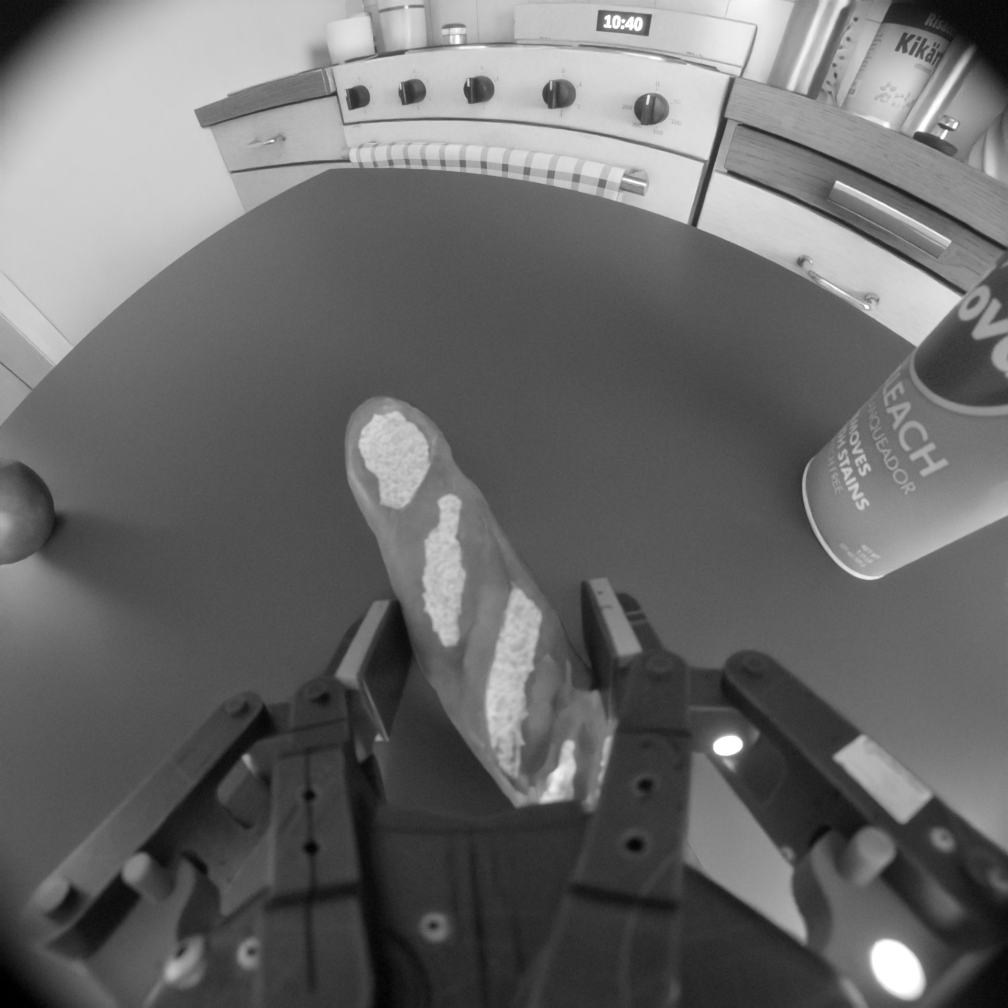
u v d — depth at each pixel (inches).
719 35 15.05
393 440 5.32
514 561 4.51
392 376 6.98
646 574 5.23
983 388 2.22
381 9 19.51
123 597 5.14
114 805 3.56
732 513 5.59
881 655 4.35
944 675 4.01
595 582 4.22
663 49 17.70
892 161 7.34
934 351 2.79
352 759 2.24
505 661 3.87
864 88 7.63
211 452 6.42
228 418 6.78
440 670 3.93
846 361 7.41
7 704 4.04
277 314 8.29
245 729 2.46
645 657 2.88
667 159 12.80
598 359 7.06
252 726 2.54
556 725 3.49
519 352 7.16
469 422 6.43
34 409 7.94
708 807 3.76
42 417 7.67
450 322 7.64
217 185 25.52
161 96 16.41
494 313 7.74
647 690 2.54
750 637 4.74
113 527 5.77
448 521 4.61
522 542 5.49
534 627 4.04
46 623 4.83
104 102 13.72
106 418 7.22
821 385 6.94
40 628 4.78
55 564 5.41
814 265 12.97
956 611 4.47
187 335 8.39
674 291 8.26
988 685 3.78
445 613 4.13
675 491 5.78
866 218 9.36
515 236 9.48
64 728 4.00
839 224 10.91
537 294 8.05
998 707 3.57
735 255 9.53
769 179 11.22
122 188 18.56
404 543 4.46
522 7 18.60
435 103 14.99
